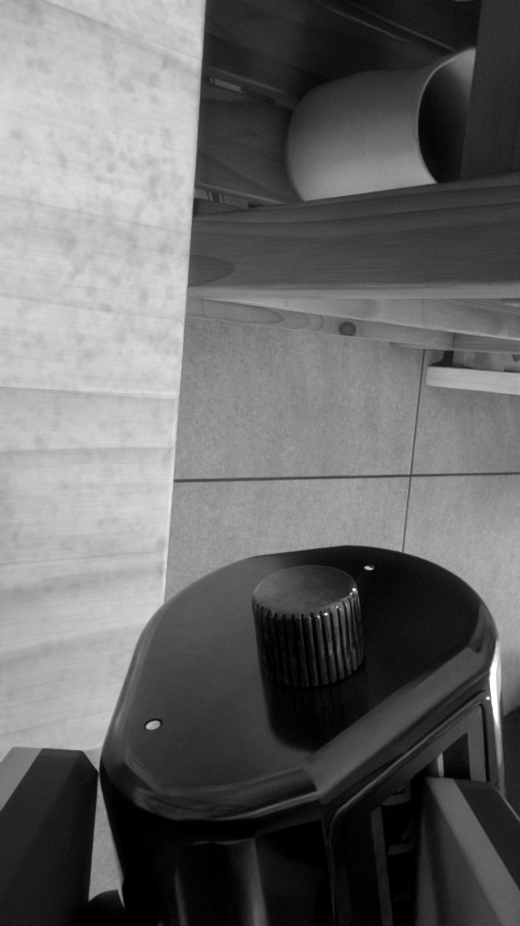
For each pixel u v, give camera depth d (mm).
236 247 485
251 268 475
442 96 597
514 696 1760
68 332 262
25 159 247
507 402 1612
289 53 626
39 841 72
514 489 1664
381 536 1452
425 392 1468
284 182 639
